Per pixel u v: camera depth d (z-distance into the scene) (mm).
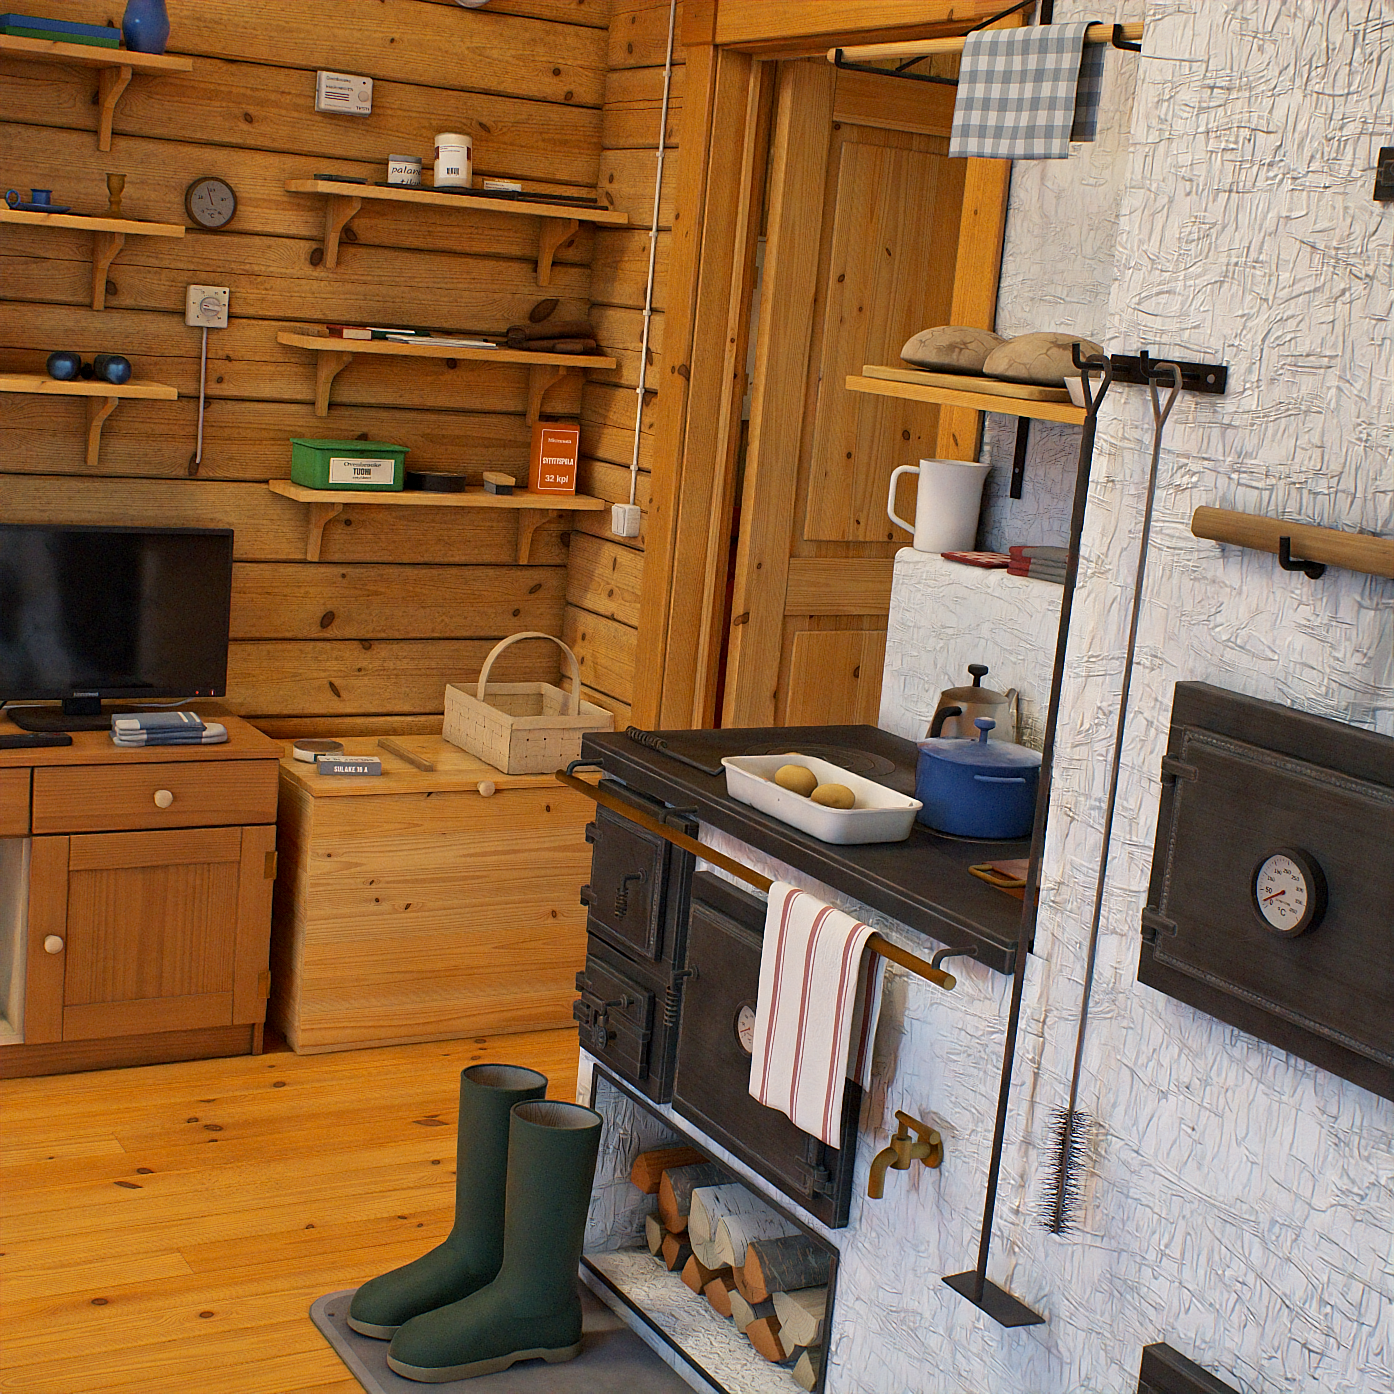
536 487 4618
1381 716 1983
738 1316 3181
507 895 4401
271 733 4551
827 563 4532
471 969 4394
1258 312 2108
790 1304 3043
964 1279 2471
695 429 4357
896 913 2607
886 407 4537
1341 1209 2033
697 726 4486
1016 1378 2457
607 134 4629
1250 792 2054
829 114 4316
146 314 4252
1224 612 2154
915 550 3488
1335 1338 2042
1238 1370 2152
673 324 4357
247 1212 3535
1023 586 3236
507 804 4359
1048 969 2399
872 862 2703
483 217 4555
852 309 4443
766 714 4527
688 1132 3098
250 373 4375
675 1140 3434
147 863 4018
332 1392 3001
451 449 4625
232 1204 3561
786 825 2852
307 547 4505
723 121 4250
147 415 4289
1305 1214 2072
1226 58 2144
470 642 4741
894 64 5676
